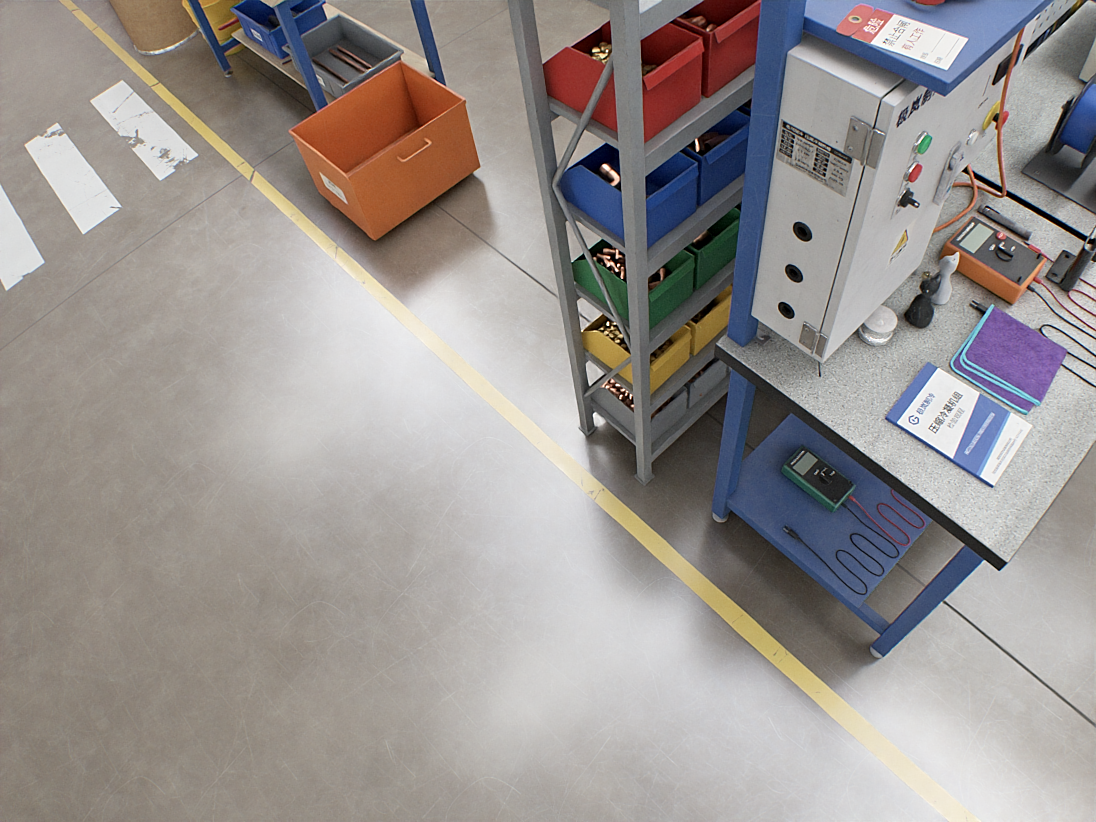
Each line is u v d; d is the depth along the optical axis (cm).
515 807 177.4
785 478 195.7
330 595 211.6
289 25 249.9
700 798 173.5
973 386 132.1
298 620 208.7
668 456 221.5
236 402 250.9
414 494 225.1
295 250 284.9
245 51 366.7
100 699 202.3
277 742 191.6
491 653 198.0
